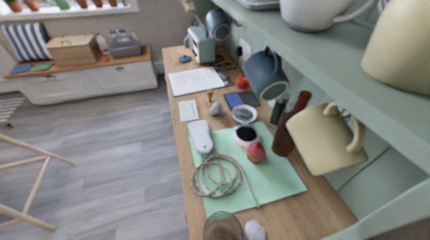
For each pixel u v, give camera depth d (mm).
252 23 356
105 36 2193
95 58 1992
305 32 306
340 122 257
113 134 1844
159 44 2425
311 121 266
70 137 1824
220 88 882
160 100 2237
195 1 1054
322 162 250
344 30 312
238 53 928
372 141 383
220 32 681
